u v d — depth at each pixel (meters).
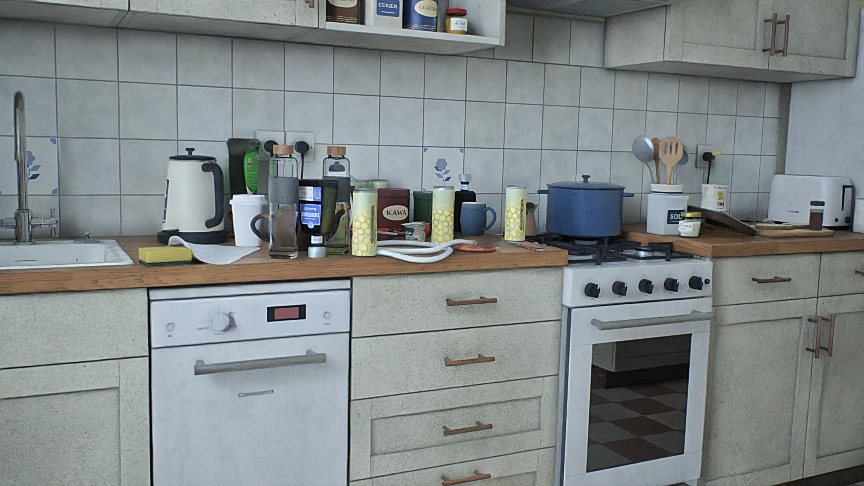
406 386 1.952
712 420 2.443
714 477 2.476
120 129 2.134
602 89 2.816
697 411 2.344
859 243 2.613
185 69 2.190
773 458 2.586
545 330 2.118
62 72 2.058
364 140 2.444
